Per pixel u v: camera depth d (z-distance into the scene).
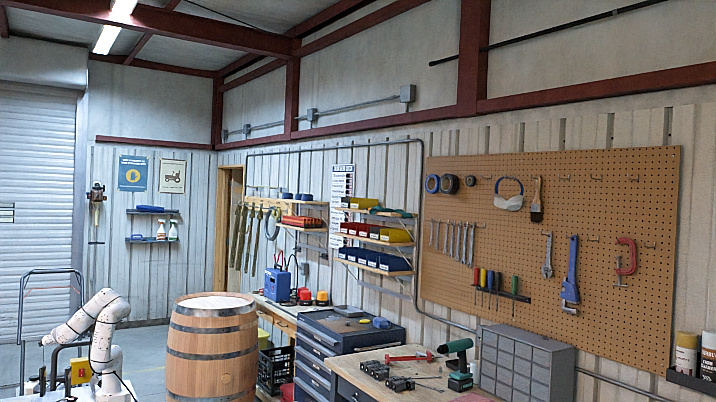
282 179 4.917
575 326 2.185
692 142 1.840
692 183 1.835
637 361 1.957
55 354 2.520
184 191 6.485
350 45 3.924
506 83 2.597
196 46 5.393
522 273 2.431
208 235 6.674
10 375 4.590
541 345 2.167
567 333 2.217
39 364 4.887
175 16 4.125
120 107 6.060
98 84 5.921
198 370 3.488
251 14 4.317
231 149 6.241
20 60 5.154
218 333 3.522
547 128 2.365
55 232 5.685
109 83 5.988
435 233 2.969
